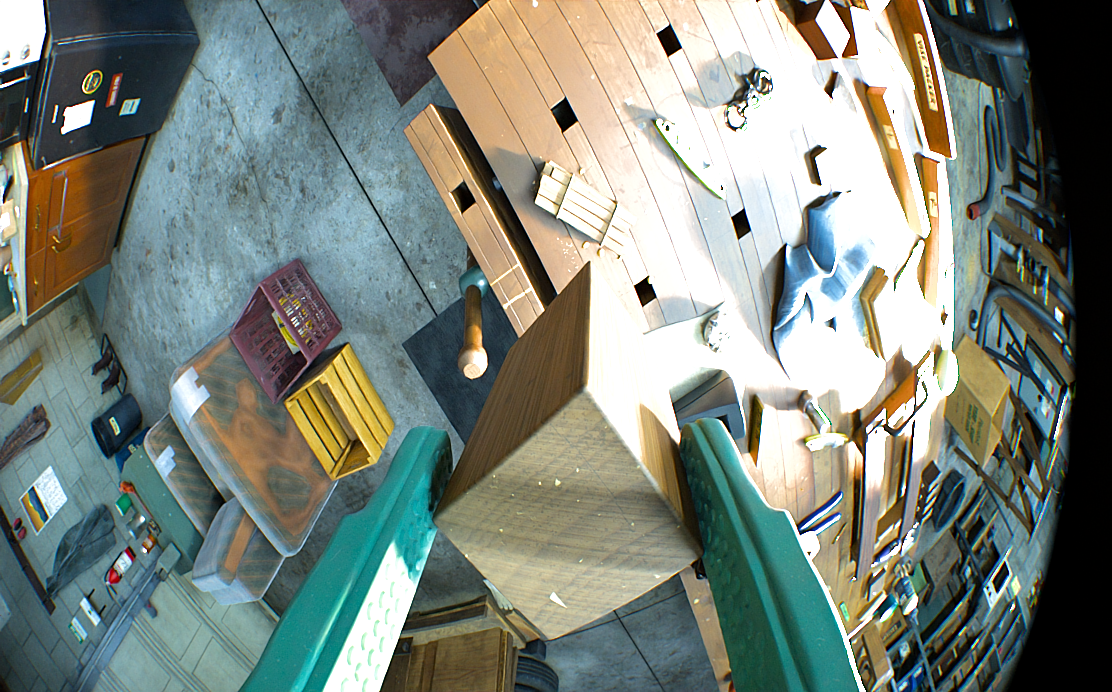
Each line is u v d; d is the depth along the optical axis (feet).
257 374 4.830
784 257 1.235
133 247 5.800
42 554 4.131
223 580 3.810
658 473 0.228
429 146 1.415
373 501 0.259
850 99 0.871
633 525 0.231
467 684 6.366
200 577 4.111
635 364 0.339
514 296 1.568
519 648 7.165
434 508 0.300
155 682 5.577
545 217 1.427
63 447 5.728
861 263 1.041
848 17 0.699
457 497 0.271
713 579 0.201
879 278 1.050
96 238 4.752
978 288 2.193
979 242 1.951
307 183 4.613
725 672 2.360
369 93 4.053
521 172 1.384
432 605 7.412
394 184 4.411
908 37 0.579
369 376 5.500
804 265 1.138
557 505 0.244
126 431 7.306
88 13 2.036
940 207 0.724
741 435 1.338
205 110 4.462
